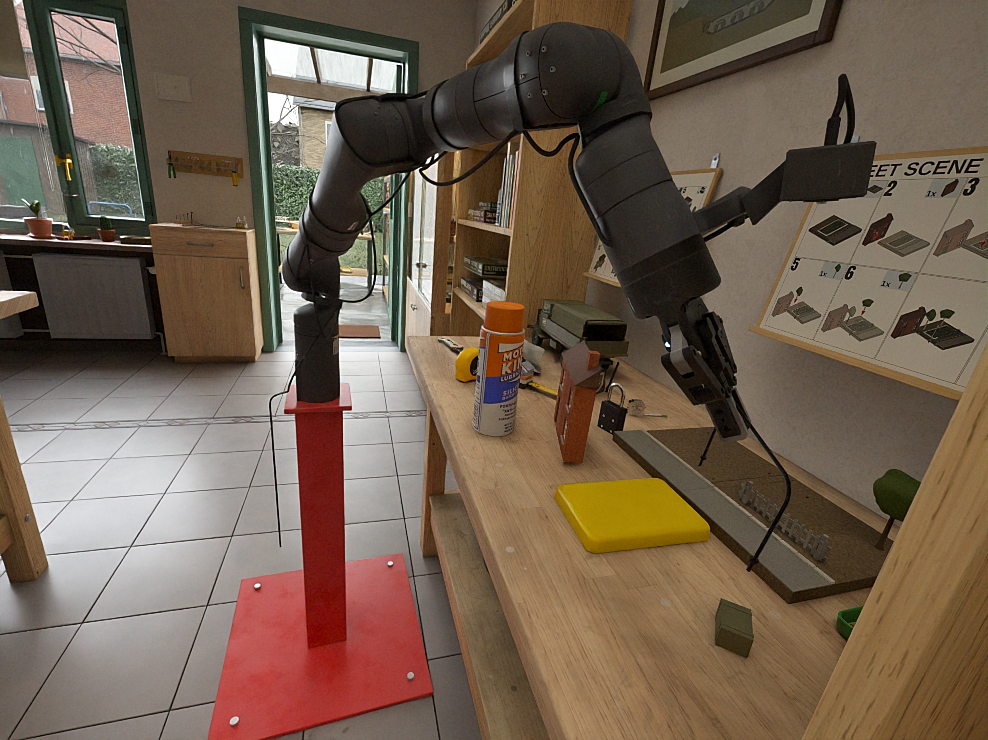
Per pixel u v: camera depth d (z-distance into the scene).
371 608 1.351
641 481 0.716
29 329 2.967
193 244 2.787
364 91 5.763
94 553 1.467
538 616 0.484
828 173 0.288
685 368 0.348
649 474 0.779
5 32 2.562
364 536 1.654
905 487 0.571
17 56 2.606
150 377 2.804
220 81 2.826
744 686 0.430
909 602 0.158
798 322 0.799
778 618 0.511
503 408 0.844
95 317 2.981
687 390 0.363
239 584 1.404
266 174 3.203
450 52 3.113
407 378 3.182
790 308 0.817
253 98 2.889
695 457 0.817
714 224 0.370
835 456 0.798
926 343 0.624
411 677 1.155
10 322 2.865
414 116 0.572
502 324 0.794
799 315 0.800
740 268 0.991
